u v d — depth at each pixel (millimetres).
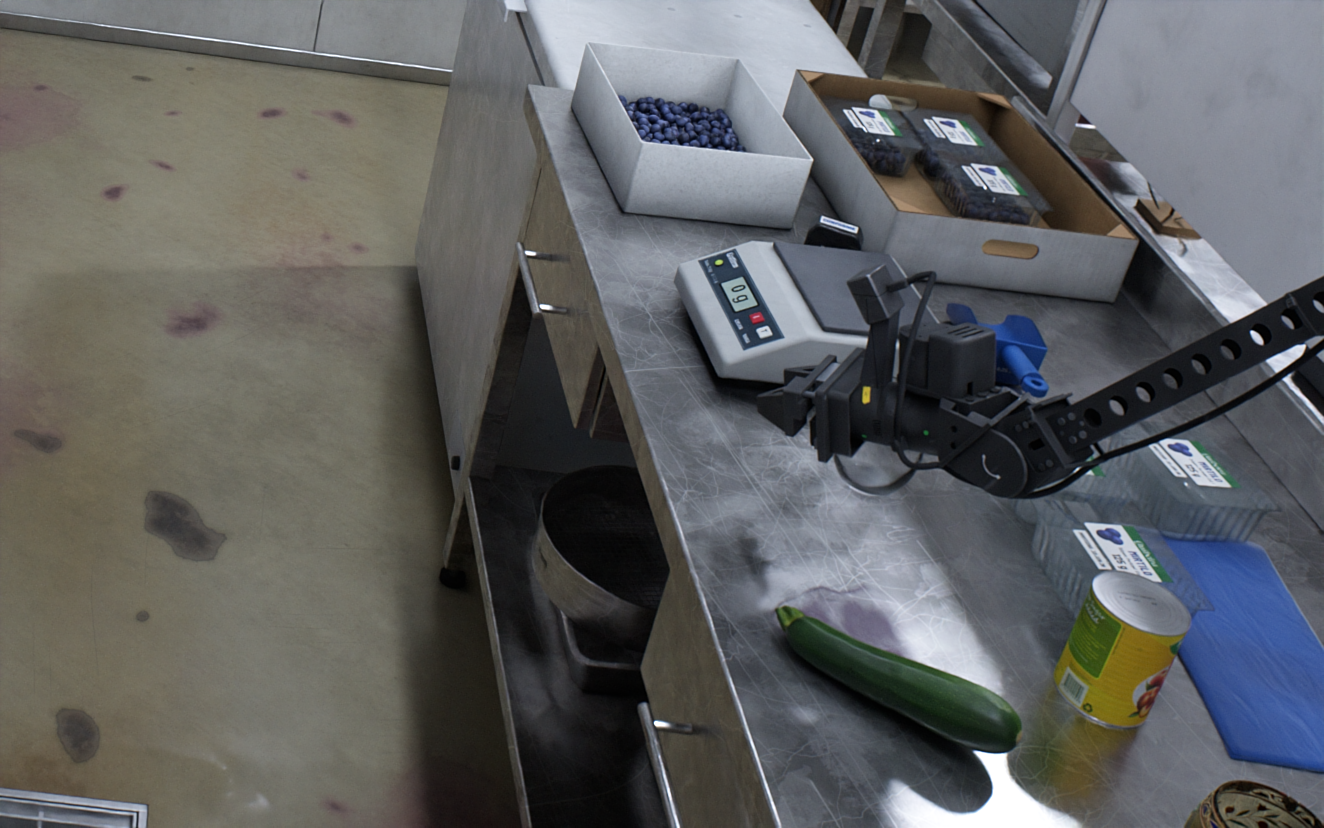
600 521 2505
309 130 4177
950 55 3123
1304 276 1886
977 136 2370
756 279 1907
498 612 2405
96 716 2428
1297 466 1779
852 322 1818
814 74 2413
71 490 2860
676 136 2341
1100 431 1381
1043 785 1369
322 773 2387
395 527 2881
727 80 2417
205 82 4346
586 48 2380
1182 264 2229
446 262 3251
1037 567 1620
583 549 2442
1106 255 2080
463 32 3388
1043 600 1577
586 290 2021
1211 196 2069
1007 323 2000
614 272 2020
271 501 2900
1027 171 2337
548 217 2299
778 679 1440
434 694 2549
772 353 1803
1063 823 1335
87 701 2450
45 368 3159
